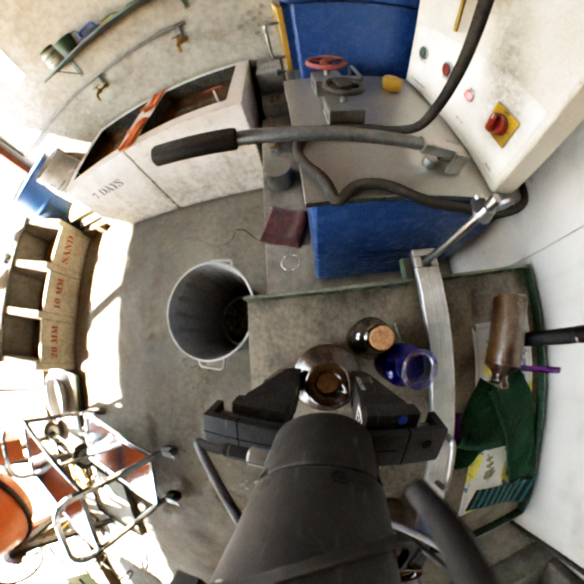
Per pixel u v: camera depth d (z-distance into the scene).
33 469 0.374
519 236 0.279
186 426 0.989
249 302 0.352
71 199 1.130
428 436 0.082
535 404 0.188
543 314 0.221
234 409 0.118
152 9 0.388
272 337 0.331
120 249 1.418
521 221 0.264
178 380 1.068
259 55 0.864
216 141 0.197
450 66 0.162
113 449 0.829
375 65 0.313
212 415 0.110
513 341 0.192
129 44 0.548
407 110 0.276
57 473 0.356
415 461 0.083
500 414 0.196
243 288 1.001
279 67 0.798
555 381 0.163
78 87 0.648
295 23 0.227
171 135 0.790
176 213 1.378
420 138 0.196
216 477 0.078
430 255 0.260
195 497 0.850
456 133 0.240
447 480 0.160
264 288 1.116
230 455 0.090
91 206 1.113
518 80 0.073
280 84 0.882
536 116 0.078
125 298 1.283
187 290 0.796
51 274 1.126
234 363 1.042
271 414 0.113
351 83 0.217
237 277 0.824
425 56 0.199
